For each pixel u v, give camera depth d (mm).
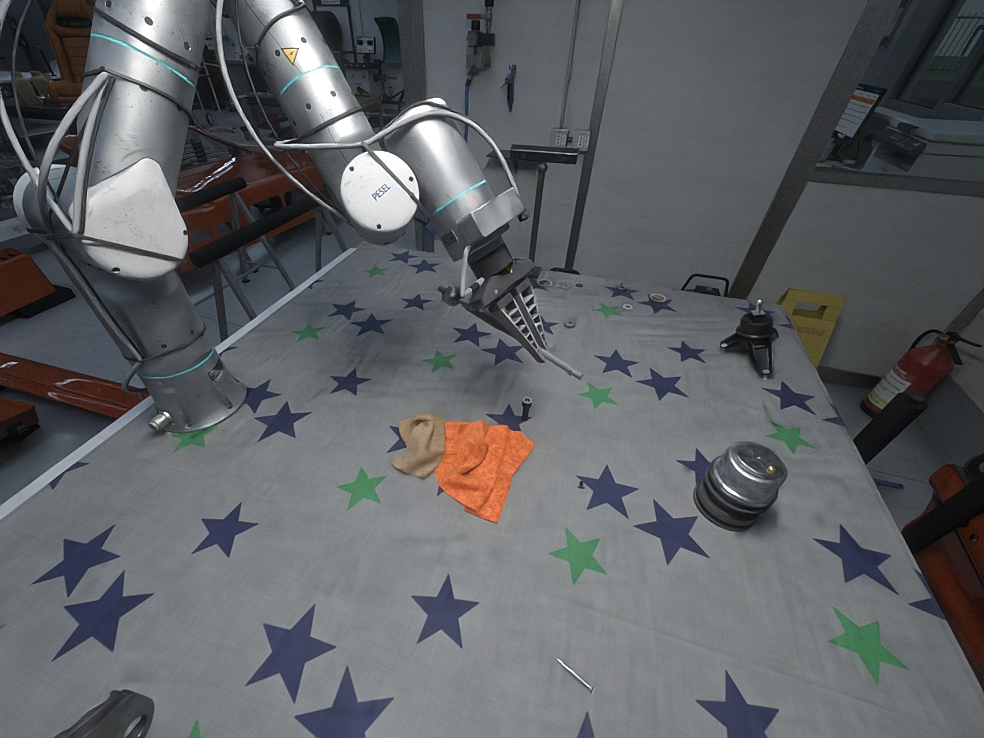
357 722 433
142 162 494
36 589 531
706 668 473
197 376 705
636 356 929
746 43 1487
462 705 445
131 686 454
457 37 1753
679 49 1554
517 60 1736
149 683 457
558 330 1006
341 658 477
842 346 2031
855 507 638
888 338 1942
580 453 713
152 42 464
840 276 1847
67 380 1843
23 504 625
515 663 475
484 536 594
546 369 890
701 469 690
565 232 2122
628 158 1827
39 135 5779
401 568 557
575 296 1137
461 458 691
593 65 1665
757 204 1779
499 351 938
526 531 601
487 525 607
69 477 663
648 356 930
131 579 542
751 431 757
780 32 1443
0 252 2522
